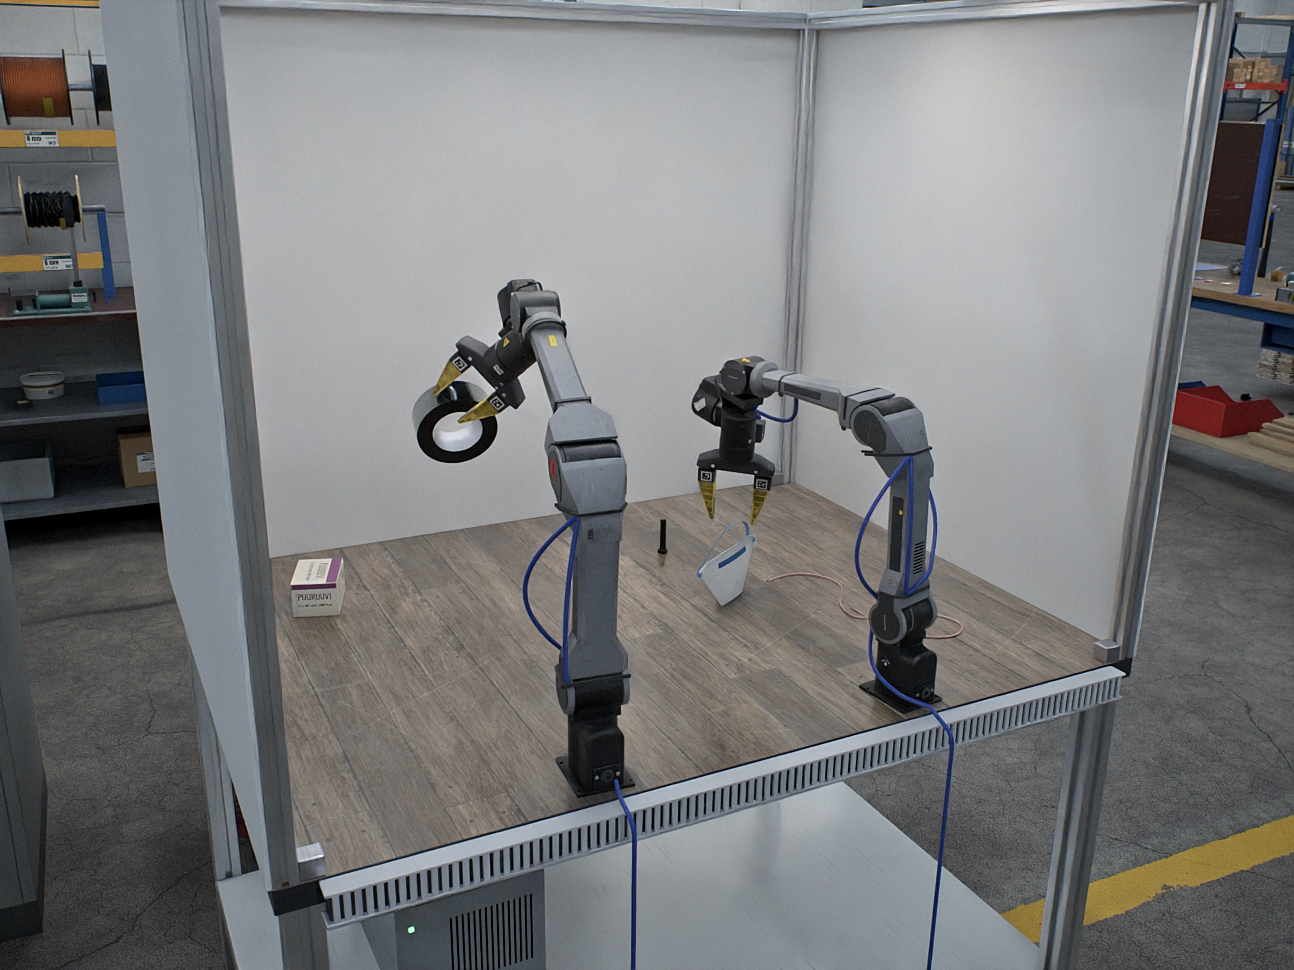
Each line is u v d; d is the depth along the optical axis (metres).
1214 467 5.746
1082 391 1.903
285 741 1.265
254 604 1.208
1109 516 1.886
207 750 2.215
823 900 2.266
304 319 2.129
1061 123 1.871
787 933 2.176
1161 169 1.717
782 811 2.544
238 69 1.966
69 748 3.189
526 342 1.569
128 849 2.773
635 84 2.287
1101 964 2.448
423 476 2.317
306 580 1.976
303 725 1.646
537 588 2.107
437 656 1.850
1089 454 1.907
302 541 2.244
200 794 2.991
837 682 1.786
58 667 3.629
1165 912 2.607
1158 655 3.805
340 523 2.267
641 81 2.291
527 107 2.204
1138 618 1.858
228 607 1.276
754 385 1.819
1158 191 1.726
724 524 2.430
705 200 2.425
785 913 2.229
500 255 2.261
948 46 2.074
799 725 1.663
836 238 2.437
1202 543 4.765
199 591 1.586
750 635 1.936
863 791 3.043
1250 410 5.427
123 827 2.854
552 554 2.262
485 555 2.252
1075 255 1.880
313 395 2.175
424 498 2.331
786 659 1.856
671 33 2.291
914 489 1.641
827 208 2.452
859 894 2.284
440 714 1.680
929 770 3.141
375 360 2.209
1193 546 4.732
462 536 2.346
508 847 1.397
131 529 4.758
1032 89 1.915
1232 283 5.367
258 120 2.002
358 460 2.248
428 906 1.917
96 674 3.590
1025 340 2.000
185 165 1.109
